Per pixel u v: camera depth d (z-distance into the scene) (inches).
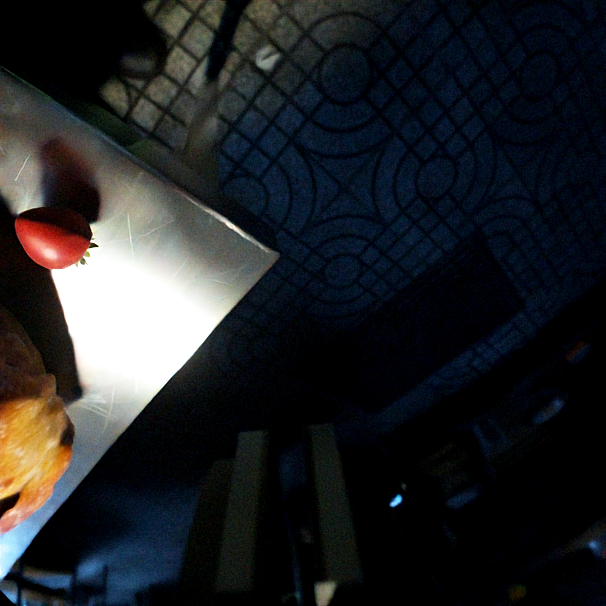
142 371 7.71
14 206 5.15
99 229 5.70
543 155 42.42
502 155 41.36
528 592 52.38
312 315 50.13
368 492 2.53
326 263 45.40
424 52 33.01
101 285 6.30
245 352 51.66
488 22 32.18
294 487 79.82
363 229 43.57
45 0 18.14
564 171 44.45
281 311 48.53
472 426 63.51
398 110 35.98
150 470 64.75
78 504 67.80
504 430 67.30
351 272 47.07
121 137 5.29
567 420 60.36
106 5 25.63
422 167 40.32
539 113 38.97
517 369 70.23
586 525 54.89
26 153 4.76
